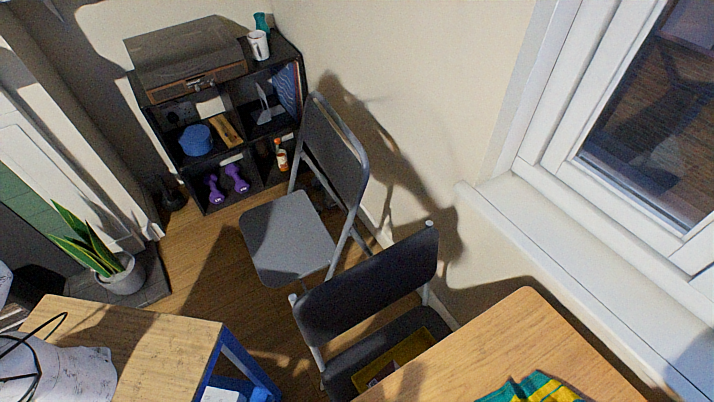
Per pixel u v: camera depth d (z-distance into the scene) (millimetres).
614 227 818
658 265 764
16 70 1158
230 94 1591
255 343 1549
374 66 1159
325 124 1134
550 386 711
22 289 1492
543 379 719
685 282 732
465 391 720
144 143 1881
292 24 1615
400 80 1065
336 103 1566
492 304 1159
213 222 1961
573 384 720
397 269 877
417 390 725
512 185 979
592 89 742
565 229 886
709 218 670
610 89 721
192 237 1905
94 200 1529
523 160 961
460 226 1124
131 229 1756
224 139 1798
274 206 1435
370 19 1065
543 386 716
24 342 598
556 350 761
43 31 1388
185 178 1794
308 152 2187
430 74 935
